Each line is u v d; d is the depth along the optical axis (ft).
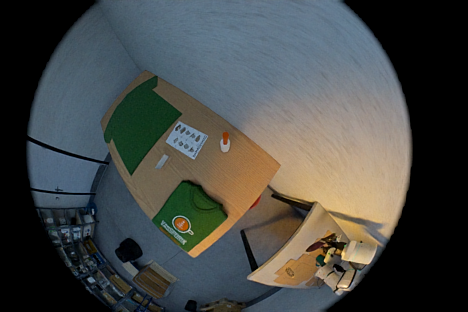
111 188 4.291
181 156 1.898
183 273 3.132
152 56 1.563
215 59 0.893
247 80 0.898
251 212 3.950
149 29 0.771
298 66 0.453
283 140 1.237
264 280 1.154
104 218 3.777
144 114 2.145
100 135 3.358
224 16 0.396
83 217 2.570
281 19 0.242
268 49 0.495
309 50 0.307
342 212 0.961
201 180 1.792
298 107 0.722
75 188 2.350
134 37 1.086
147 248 3.496
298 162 1.308
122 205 4.071
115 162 1.922
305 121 0.764
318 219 1.457
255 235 3.676
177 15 0.479
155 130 2.027
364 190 0.413
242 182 1.760
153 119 2.093
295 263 1.201
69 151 1.756
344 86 0.281
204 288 2.777
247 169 1.806
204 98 1.873
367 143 0.291
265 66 0.640
